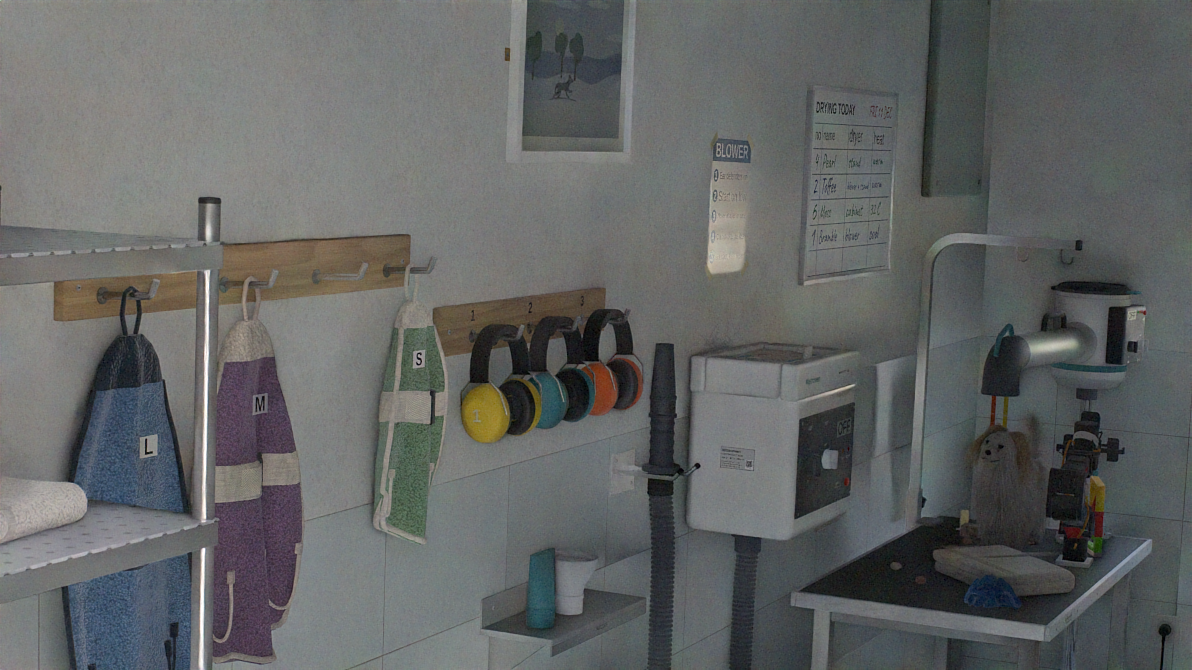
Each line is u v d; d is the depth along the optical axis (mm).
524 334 3517
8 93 2346
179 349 2680
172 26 2610
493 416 3256
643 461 4055
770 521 4135
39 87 2393
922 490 5598
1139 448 6075
